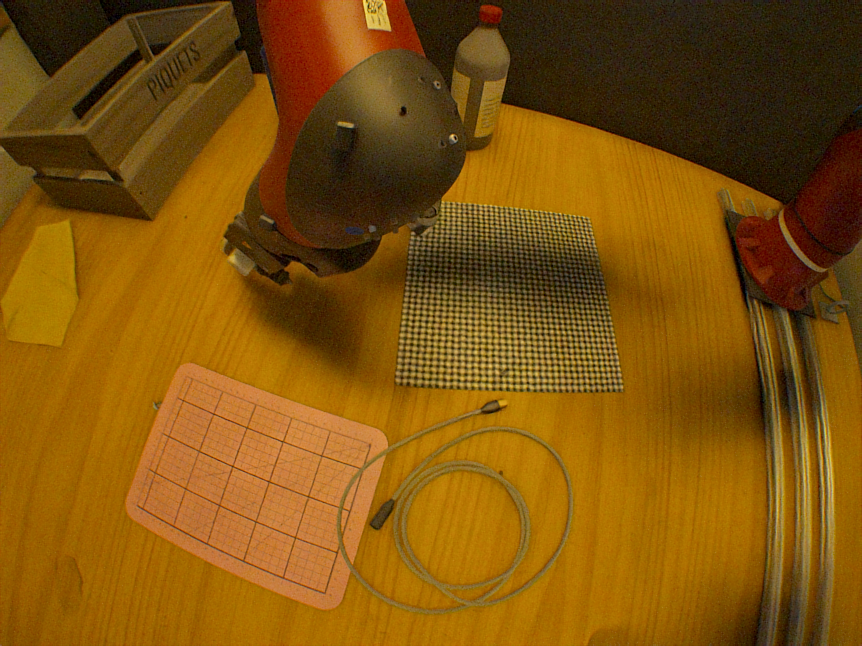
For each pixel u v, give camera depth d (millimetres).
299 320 468
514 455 415
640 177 631
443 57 621
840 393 469
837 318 531
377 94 141
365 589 343
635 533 378
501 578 349
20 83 444
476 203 567
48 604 272
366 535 368
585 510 390
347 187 160
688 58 485
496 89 505
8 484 326
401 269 508
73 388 400
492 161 611
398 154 149
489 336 475
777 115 499
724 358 484
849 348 512
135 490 356
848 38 312
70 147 366
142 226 518
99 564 311
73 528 323
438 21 555
